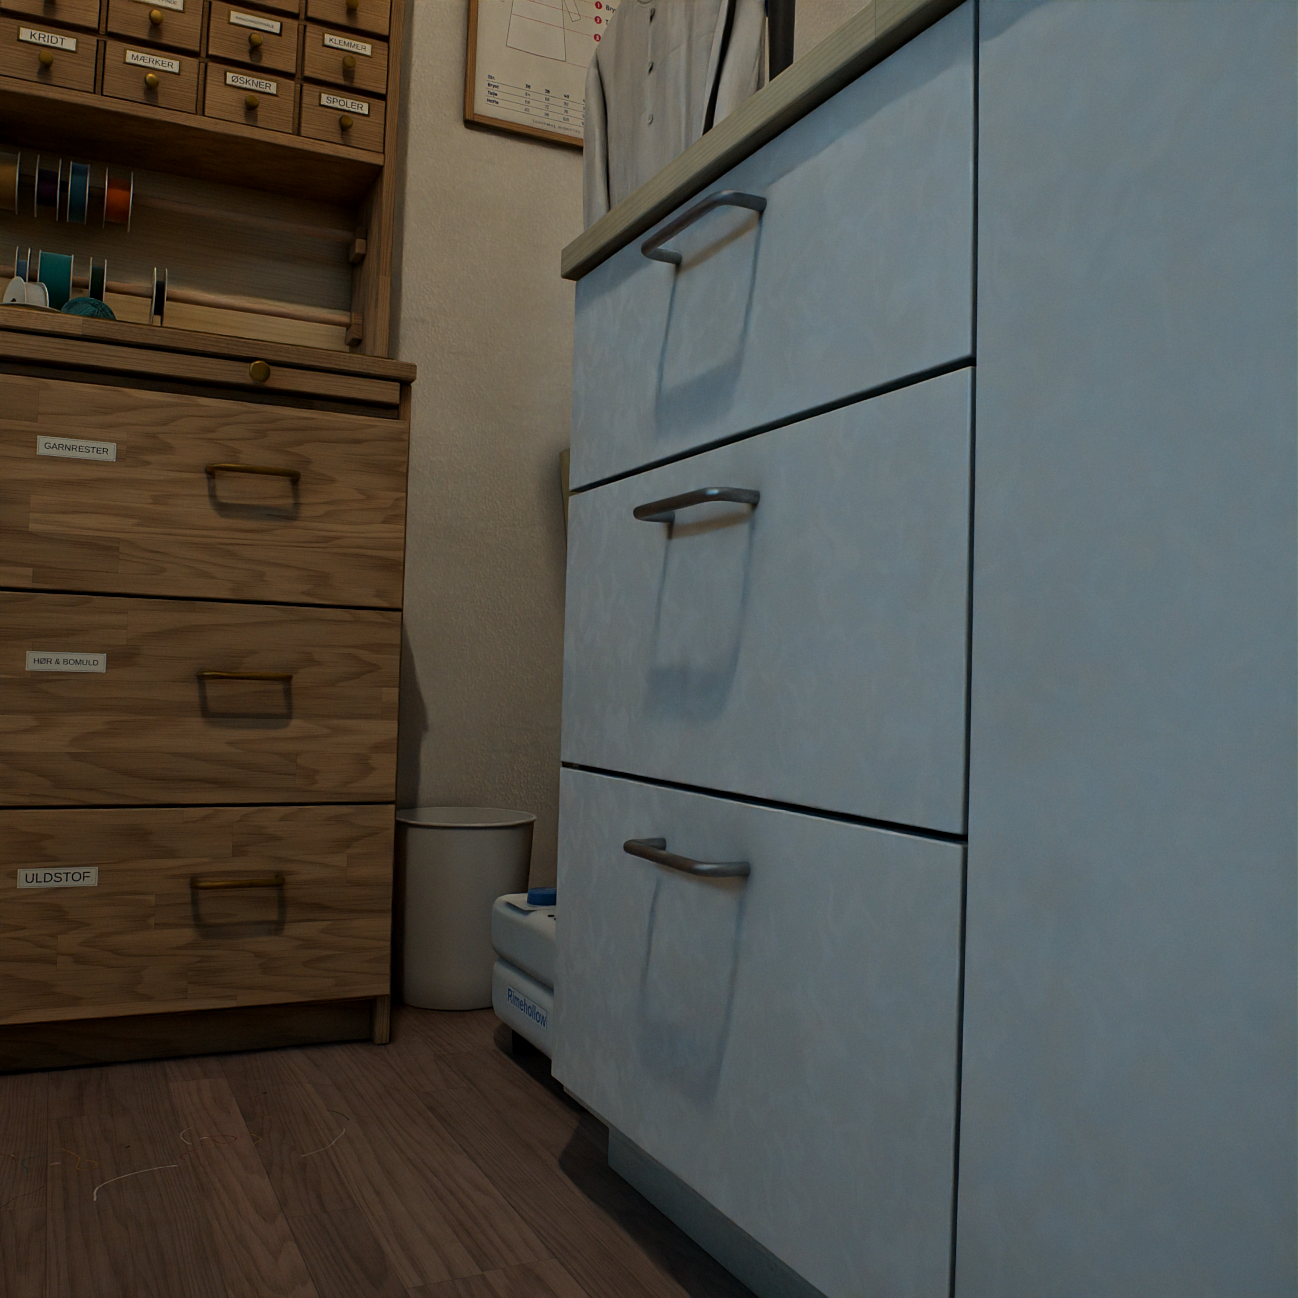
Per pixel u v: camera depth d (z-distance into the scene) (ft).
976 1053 2.043
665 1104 3.047
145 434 4.633
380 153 5.597
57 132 5.279
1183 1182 1.655
